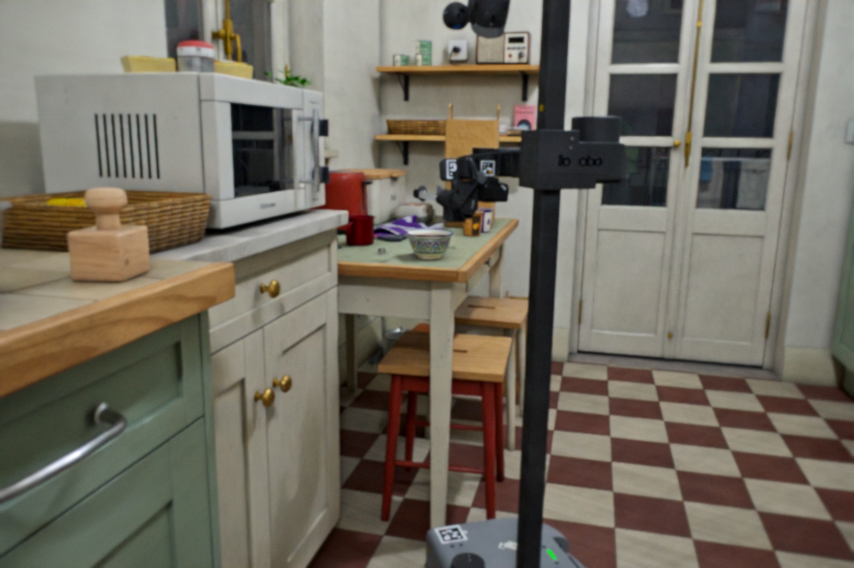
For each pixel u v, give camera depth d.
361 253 1.762
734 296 3.170
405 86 3.198
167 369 0.749
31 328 0.509
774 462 2.261
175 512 0.768
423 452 2.295
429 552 1.538
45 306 0.577
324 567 1.674
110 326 0.587
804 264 2.935
